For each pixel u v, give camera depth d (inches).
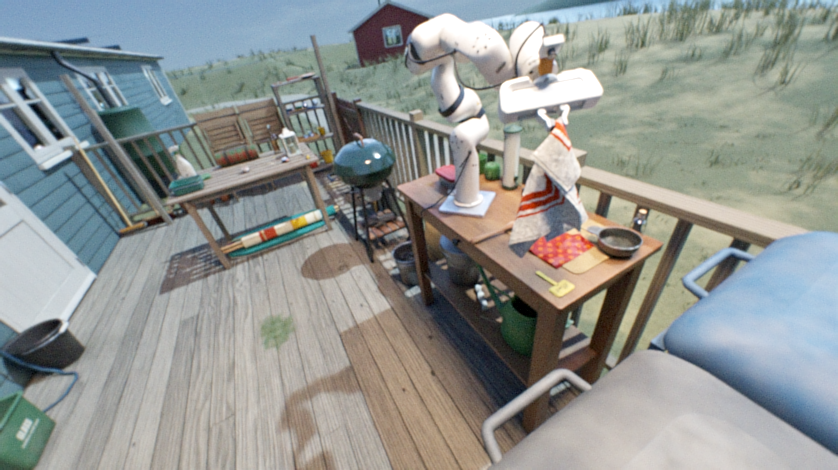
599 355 47.73
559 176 23.55
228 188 93.05
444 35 31.74
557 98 23.40
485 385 58.19
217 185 92.75
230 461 53.69
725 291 20.79
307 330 76.24
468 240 41.60
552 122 23.15
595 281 32.21
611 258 34.69
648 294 41.61
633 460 13.10
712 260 24.10
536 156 23.67
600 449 13.78
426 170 91.14
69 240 108.08
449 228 45.37
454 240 46.24
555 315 32.14
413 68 37.28
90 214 124.47
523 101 23.77
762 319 17.70
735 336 17.42
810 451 12.80
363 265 94.84
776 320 17.42
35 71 128.62
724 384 15.53
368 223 97.82
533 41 24.76
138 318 89.57
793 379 15.31
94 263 115.23
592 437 14.31
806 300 18.10
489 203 47.77
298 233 113.54
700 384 15.49
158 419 62.22
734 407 14.39
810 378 15.10
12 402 60.01
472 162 43.93
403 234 106.16
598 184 40.91
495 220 44.68
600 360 48.06
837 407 14.18
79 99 110.37
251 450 54.66
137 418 63.50
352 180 81.49
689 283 22.71
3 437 54.22
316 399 60.86
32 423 59.90
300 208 136.05
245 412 60.75
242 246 108.58
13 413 57.23
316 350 70.79
